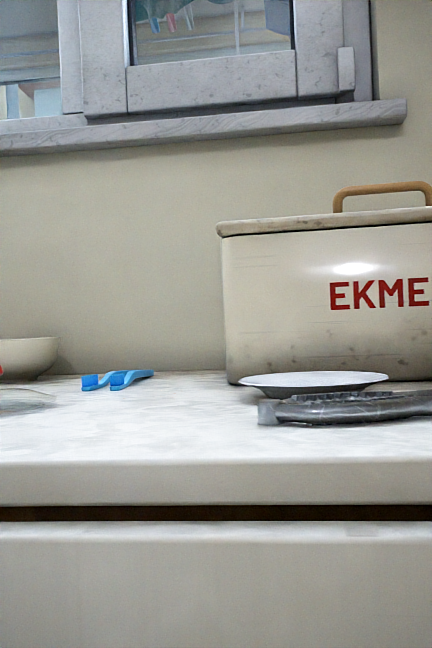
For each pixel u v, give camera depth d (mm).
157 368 861
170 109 891
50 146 845
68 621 250
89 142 837
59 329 879
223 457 271
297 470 263
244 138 842
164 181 858
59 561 251
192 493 270
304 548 238
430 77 810
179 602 244
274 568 239
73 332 876
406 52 814
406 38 814
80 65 924
